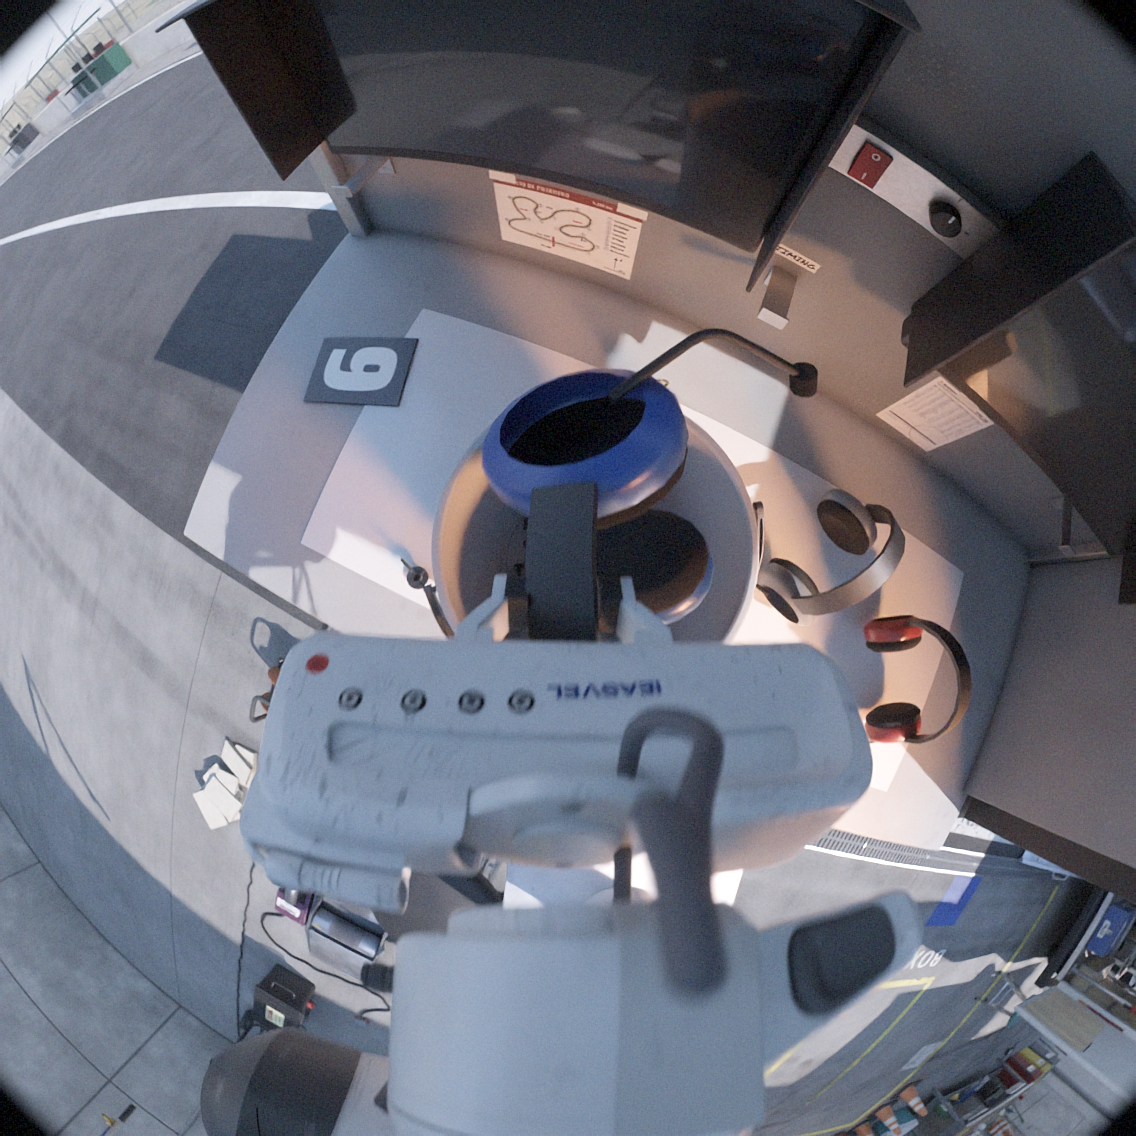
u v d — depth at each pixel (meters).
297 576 0.631
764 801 0.107
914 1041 1.538
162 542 1.603
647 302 0.657
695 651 0.162
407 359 0.644
